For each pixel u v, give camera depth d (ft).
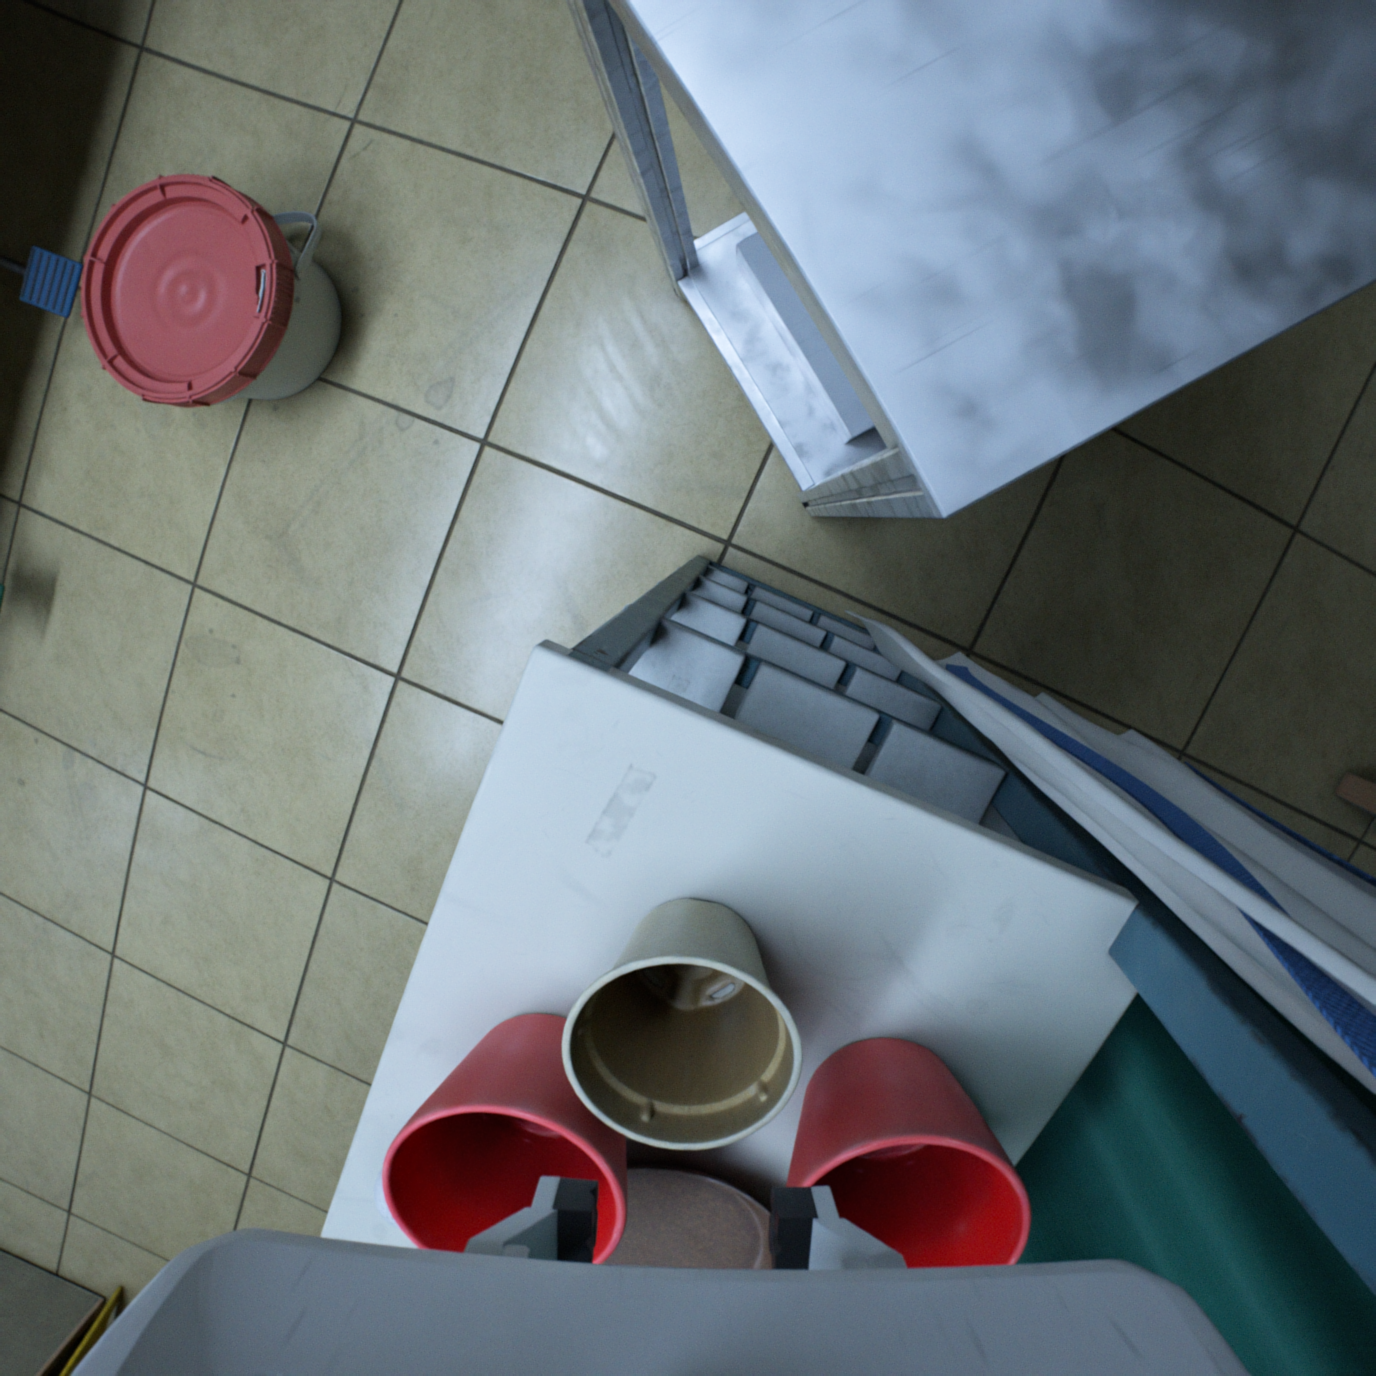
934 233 1.176
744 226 3.549
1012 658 4.364
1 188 4.192
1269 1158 0.803
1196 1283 0.983
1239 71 1.081
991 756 2.116
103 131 4.085
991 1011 1.315
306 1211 5.621
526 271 4.122
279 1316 0.425
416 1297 0.454
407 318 4.215
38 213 4.209
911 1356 0.420
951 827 1.254
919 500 1.376
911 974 1.310
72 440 4.492
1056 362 1.203
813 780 1.253
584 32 1.707
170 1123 5.551
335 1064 5.274
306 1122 5.416
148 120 4.057
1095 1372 0.404
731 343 3.672
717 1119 1.120
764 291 3.315
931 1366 0.412
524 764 1.282
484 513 4.413
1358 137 1.087
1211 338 1.172
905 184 1.163
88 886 5.150
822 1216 0.608
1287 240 1.128
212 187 3.291
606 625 1.592
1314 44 1.065
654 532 4.370
